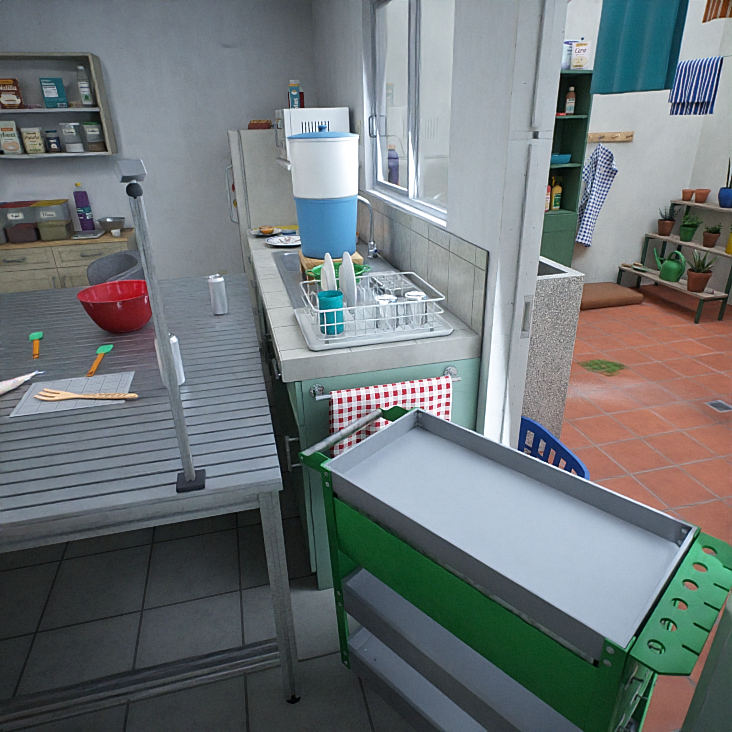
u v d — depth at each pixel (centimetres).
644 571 99.9
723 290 459.2
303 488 172.6
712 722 93.5
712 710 93.2
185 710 152.0
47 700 132.6
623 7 299.3
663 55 276.6
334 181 201.8
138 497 115.0
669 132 454.3
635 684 100.8
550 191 423.8
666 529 105.9
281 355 153.4
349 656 152.0
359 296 201.6
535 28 125.7
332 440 141.2
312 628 175.5
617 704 88.0
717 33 429.8
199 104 361.2
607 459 256.8
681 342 383.4
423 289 208.3
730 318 424.8
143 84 348.9
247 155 318.0
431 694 146.6
